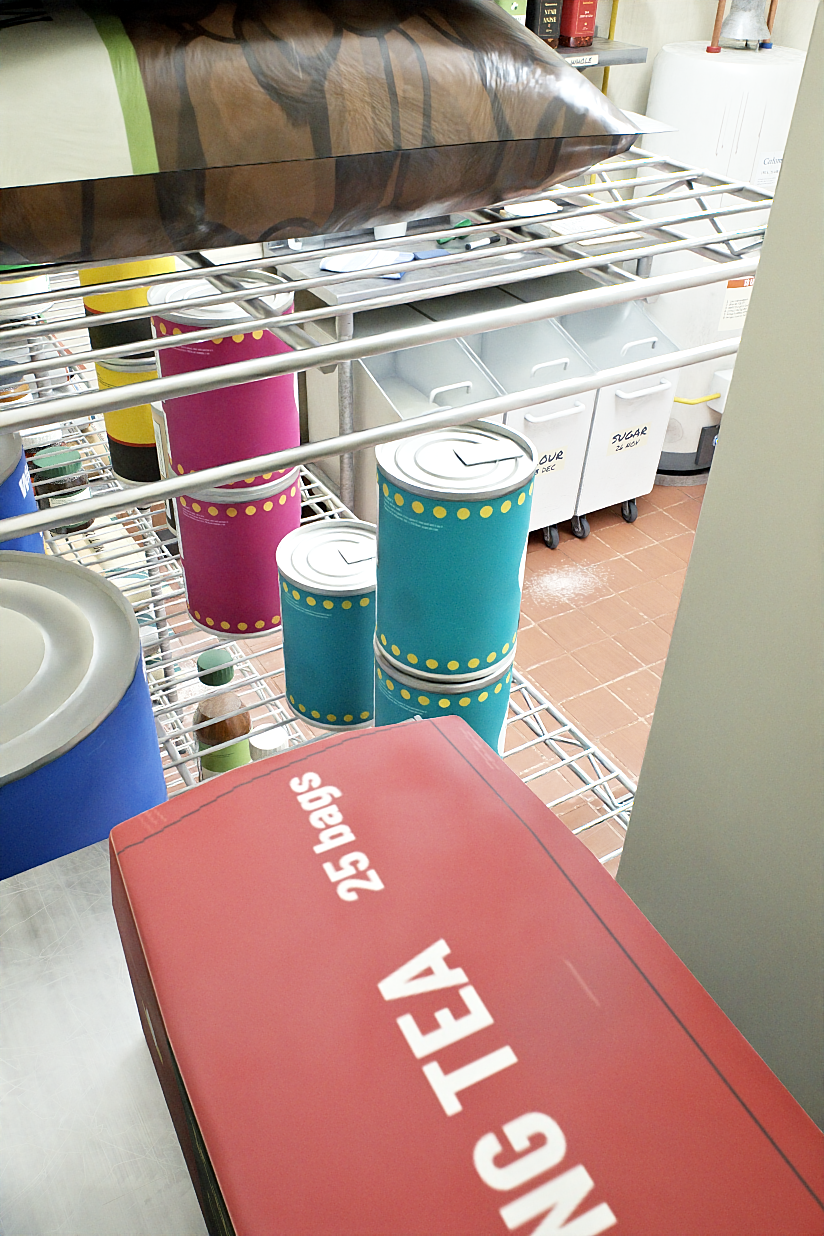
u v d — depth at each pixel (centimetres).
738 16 299.5
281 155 30.4
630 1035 14.6
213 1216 15.9
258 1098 13.7
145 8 29.4
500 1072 14.1
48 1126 20.0
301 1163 13.0
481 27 33.3
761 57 297.9
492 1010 14.8
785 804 27.9
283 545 60.6
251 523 65.2
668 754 31.5
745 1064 14.2
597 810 242.1
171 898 16.3
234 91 29.3
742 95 293.5
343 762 18.7
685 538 340.2
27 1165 19.4
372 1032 14.5
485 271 282.0
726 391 343.3
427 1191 12.8
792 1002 30.4
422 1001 14.9
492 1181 12.9
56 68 27.4
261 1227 12.4
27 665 41.2
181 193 29.8
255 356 59.0
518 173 34.6
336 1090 13.8
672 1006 14.9
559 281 332.3
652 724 31.7
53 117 27.4
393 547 47.5
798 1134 13.5
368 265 277.3
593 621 301.8
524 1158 13.2
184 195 29.9
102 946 23.3
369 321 299.6
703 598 28.0
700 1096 13.9
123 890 16.7
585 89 34.4
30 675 40.7
